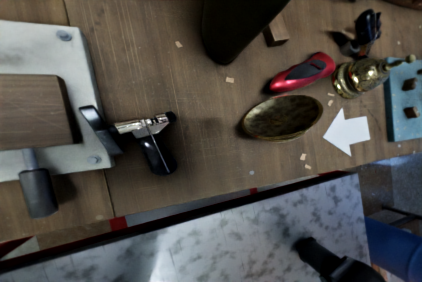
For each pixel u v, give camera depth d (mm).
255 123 221
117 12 182
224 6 134
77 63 159
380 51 327
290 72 218
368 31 248
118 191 188
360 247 405
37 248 792
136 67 190
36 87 135
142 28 191
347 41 297
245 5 122
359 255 405
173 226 260
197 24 211
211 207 312
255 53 239
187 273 270
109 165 170
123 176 189
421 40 371
